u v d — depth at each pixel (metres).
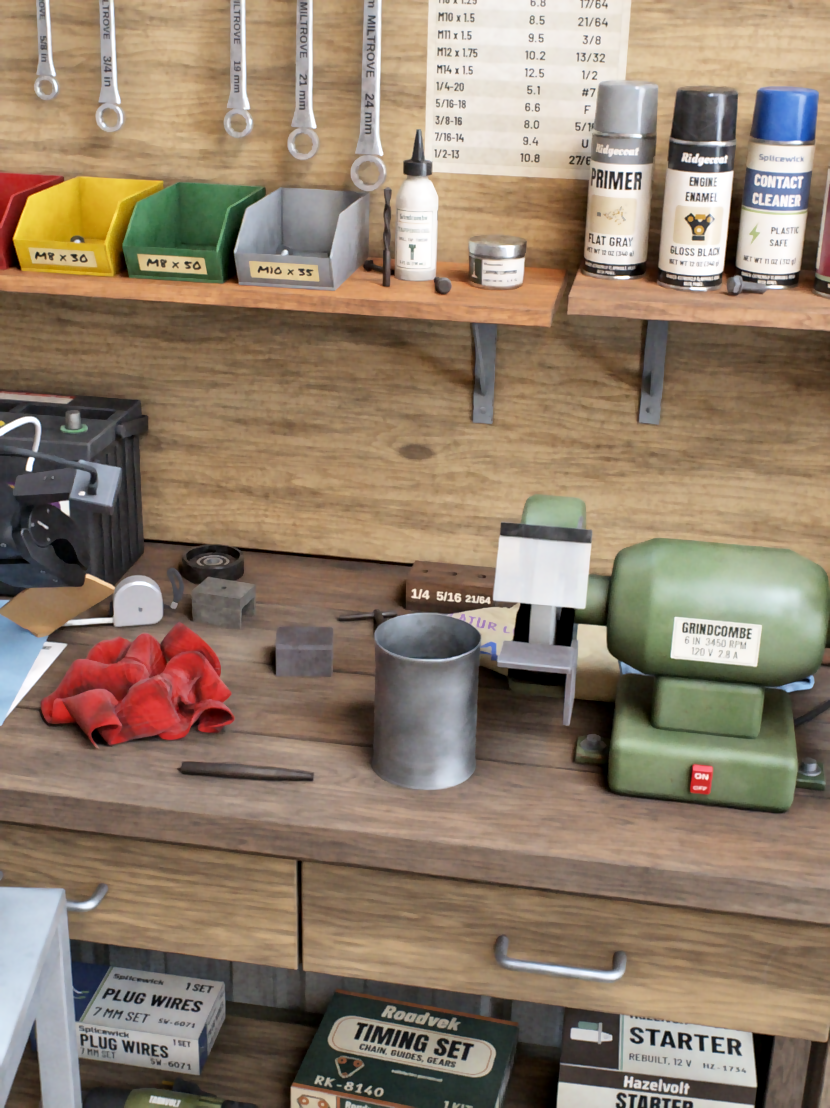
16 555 1.497
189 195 1.765
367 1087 1.958
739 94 1.623
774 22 1.590
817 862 1.325
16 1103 2.003
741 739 1.400
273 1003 2.275
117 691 1.522
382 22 1.661
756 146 1.543
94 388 1.888
